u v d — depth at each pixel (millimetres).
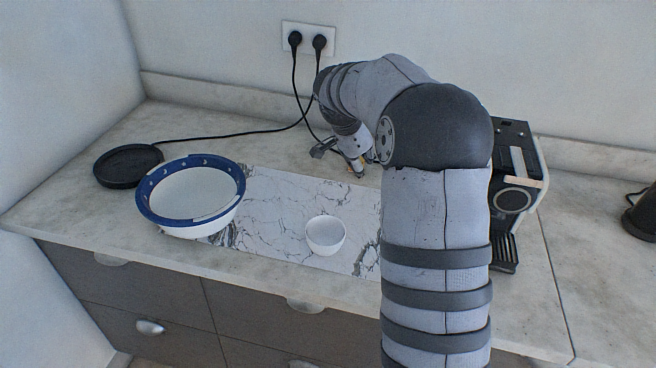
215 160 938
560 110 1037
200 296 987
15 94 878
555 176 1105
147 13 1135
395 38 1013
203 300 997
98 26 1069
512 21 924
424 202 293
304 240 879
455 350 291
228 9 1069
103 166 1018
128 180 982
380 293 786
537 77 995
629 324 763
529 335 734
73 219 897
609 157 1070
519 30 934
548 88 1007
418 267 296
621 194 1059
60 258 1027
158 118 1232
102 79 1117
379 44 1033
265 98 1206
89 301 1178
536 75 992
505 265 811
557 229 947
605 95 986
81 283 1102
